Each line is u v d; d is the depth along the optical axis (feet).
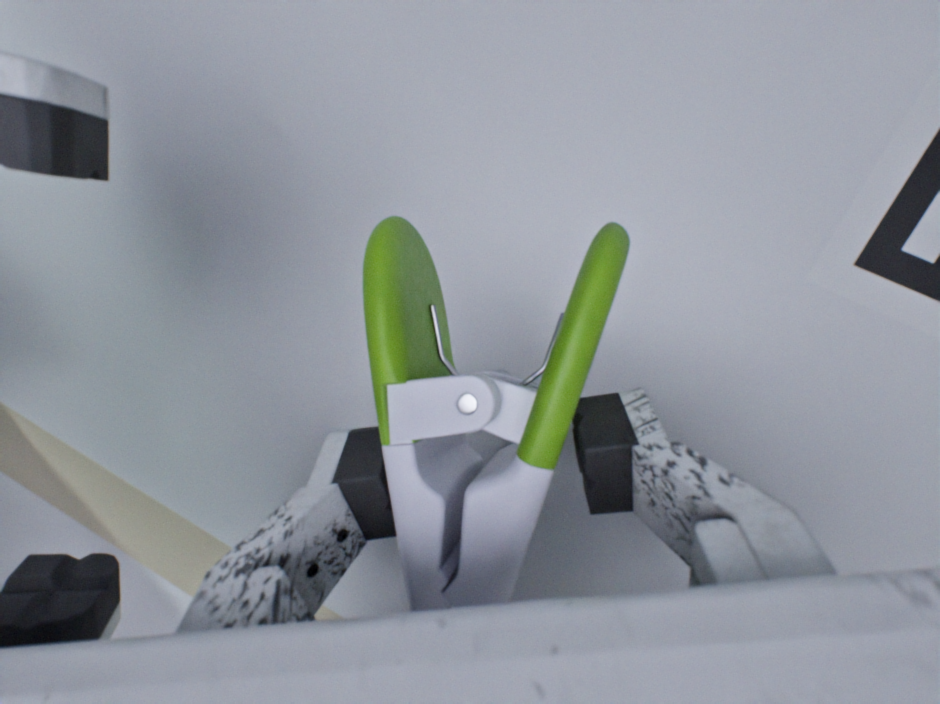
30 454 0.863
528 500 0.264
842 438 0.580
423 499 0.279
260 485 0.766
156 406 0.791
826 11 0.532
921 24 0.515
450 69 0.626
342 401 0.717
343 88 0.659
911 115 0.526
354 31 0.647
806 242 0.563
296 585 0.272
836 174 0.548
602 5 0.579
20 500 0.883
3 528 0.901
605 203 0.605
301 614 0.248
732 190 0.573
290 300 0.716
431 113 0.638
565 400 0.257
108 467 0.829
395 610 0.741
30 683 0.188
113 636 0.874
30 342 0.832
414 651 0.169
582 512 0.659
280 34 0.669
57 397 0.834
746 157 0.566
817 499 0.594
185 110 0.715
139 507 0.824
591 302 0.256
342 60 0.655
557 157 0.611
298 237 0.701
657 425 0.276
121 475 0.825
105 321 0.793
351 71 0.654
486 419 0.272
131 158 0.745
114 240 0.770
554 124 0.607
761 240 0.573
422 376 0.315
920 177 0.531
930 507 0.568
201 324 0.754
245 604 0.227
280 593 0.233
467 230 0.646
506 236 0.636
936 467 0.562
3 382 0.857
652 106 0.580
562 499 0.663
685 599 0.167
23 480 0.874
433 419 0.279
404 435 0.283
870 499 0.581
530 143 0.616
